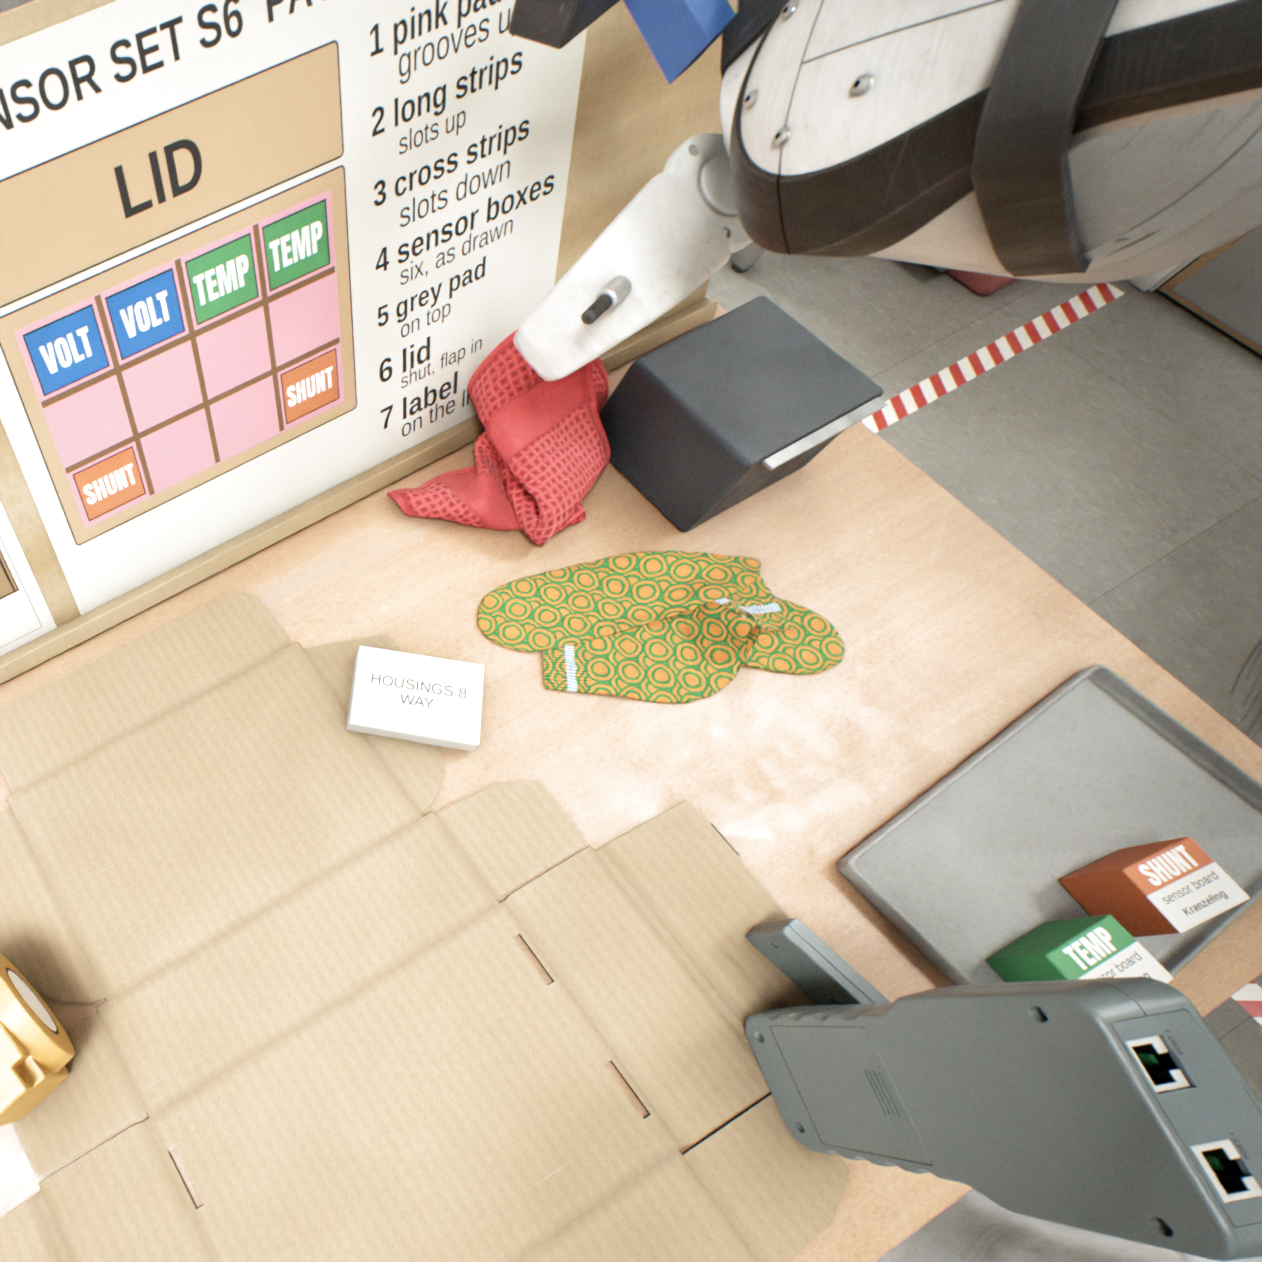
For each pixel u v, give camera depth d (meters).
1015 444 1.560
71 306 0.417
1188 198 0.229
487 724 0.507
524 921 0.457
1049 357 1.636
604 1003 0.437
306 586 0.555
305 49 0.390
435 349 0.536
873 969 0.438
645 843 0.469
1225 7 0.163
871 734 0.489
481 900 0.463
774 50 0.237
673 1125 0.413
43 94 0.356
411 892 0.467
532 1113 0.419
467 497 0.556
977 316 1.689
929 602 0.520
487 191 0.480
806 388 0.501
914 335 1.680
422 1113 0.423
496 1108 0.421
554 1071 0.426
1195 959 0.430
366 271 0.478
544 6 0.340
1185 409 1.566
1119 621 1.406
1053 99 0.186
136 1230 0.410
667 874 0.462
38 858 0.490
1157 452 1.533
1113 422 1.565
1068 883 0.441
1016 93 0.190
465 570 0.552
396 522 0.571
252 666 0.531
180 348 0.457
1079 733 0.478
